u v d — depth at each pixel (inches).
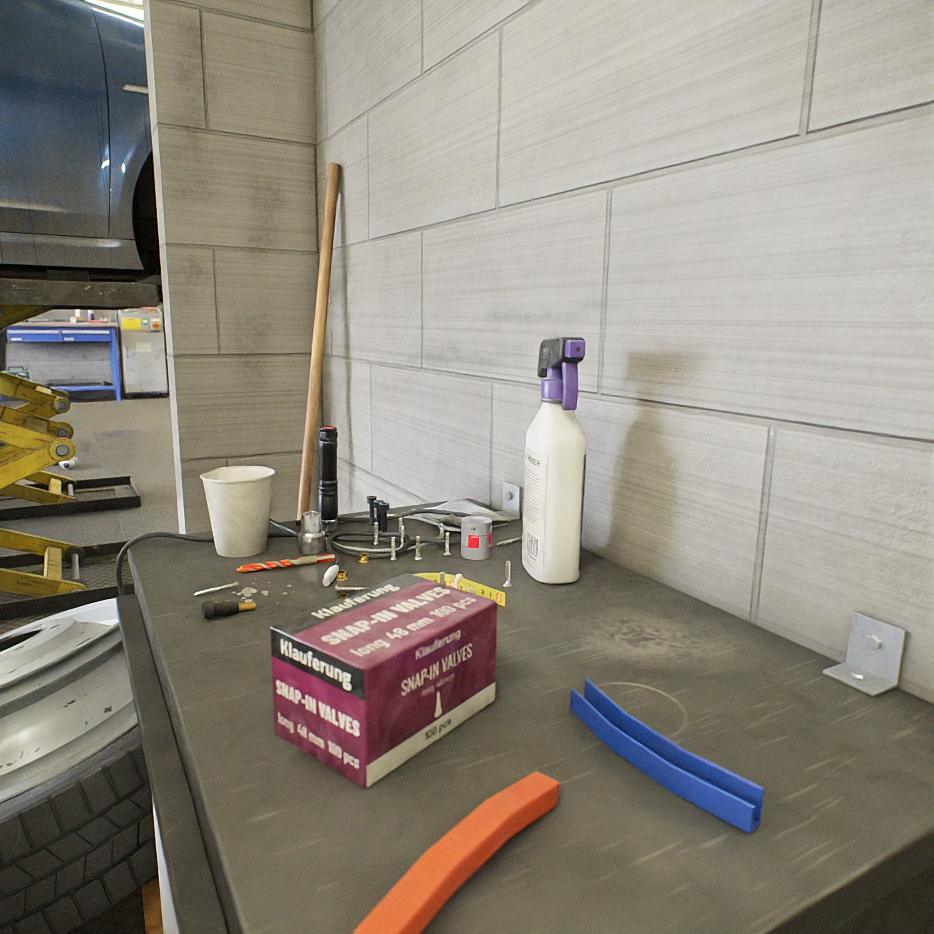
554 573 27.85
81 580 96.26
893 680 20.42
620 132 28.40
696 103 25.00
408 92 44.31
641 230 27.86
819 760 16.92
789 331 22.58
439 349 43.67
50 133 84.04
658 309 27.43
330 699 15.92
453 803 15.24
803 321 22.13
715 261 24.87
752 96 23.01
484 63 36.54
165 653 21.84
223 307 58.82
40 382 324.54
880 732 18.12
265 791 15.54
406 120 44.88
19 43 81.33
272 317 60.94
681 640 23.23
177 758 20.10
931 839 14.72
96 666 44.62
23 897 36.36
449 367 42.73
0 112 81.33
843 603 21.78
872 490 20.68
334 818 14.73
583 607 25.82
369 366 53.92
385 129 47.74
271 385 61.96
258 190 58.50
